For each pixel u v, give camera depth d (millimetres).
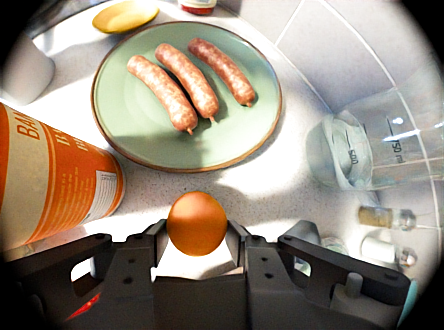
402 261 96
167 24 133
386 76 99
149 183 119
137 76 114
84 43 126
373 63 103
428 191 102
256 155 148
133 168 118
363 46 101
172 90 106
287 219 143
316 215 153
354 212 172
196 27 145
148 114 122
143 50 129
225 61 125
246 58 156
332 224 157
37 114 97
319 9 108
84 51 124
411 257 88
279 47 192
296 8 127
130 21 141
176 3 178
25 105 92
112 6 126
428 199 104
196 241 73
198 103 115
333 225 157
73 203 53
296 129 170
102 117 99
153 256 61
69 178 50
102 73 105
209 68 148
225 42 154
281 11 144
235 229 84
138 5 141
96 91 100
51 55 110
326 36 127
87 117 114
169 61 116
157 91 108
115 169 100
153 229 71
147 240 54
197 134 128
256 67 155
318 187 161
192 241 73
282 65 192
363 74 121
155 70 107
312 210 153
